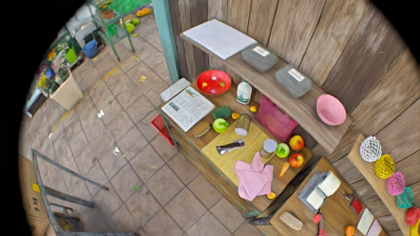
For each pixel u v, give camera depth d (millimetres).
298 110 693
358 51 467
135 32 2576
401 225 567
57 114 1979
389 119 533
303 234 910
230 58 767
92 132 1902
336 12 413
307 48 652
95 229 1545
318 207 887
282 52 760
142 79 2174
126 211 1647
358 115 667
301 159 1032
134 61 2295
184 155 1779
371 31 362
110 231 1560
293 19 573
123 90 2115
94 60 2345
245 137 1128
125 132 1919
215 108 1185
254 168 1050
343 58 543
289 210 952
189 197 1736
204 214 1693
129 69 2240
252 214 1217
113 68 2257
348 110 698
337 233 912
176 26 1184
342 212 953
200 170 1691
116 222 1600
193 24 1039
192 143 1104
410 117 431
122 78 2182
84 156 1798
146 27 2623
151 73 2210
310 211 953
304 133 1064
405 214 585
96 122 1948
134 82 2157
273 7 585
